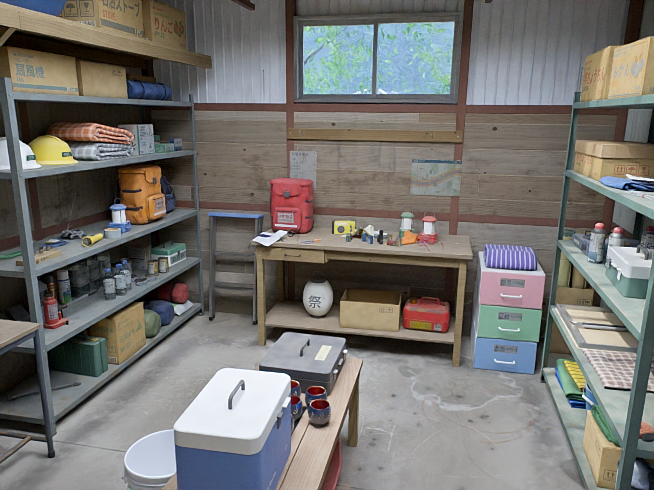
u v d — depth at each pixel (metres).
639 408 1.831
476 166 3.786
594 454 2.354
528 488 2.425
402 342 3.960
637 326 1.873
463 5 3.648
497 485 2.441
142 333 3.586
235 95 4.141
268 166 4.118
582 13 3.508
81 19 2.887
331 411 2.188
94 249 3.003
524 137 3.671
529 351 3.455
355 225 4.080
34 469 2.516
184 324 4.250
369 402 3.127
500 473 2.523
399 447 2.708
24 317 2.949
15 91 2.430
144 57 3.983
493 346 3.499
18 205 2.469
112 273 3.718
